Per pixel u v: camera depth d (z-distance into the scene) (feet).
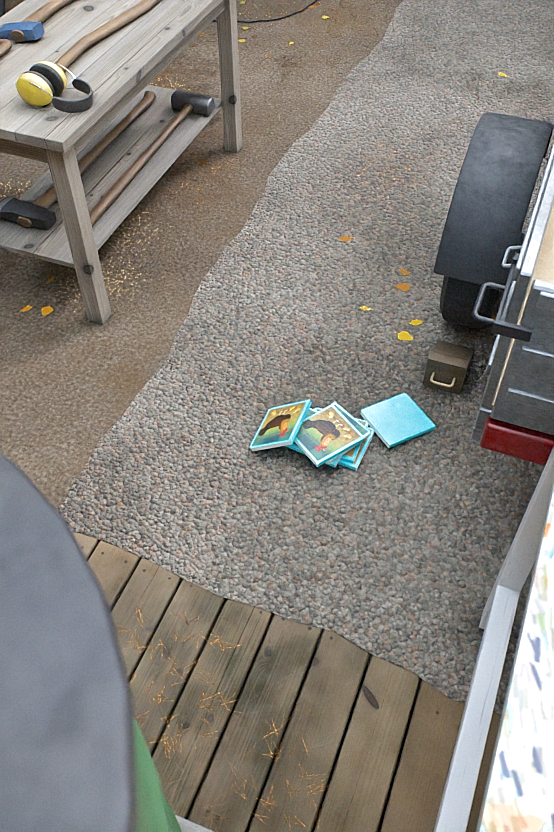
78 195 6.955
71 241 7.304
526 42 12.082
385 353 7.734
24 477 1.639
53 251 7.796
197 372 7.590
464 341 7.834
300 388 7.442
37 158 6.779
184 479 6.765
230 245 8.882
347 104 10.903
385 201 9.398
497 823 2.551
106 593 6.081
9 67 7.126
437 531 6.402
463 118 10.630
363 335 7.903
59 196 6.933
